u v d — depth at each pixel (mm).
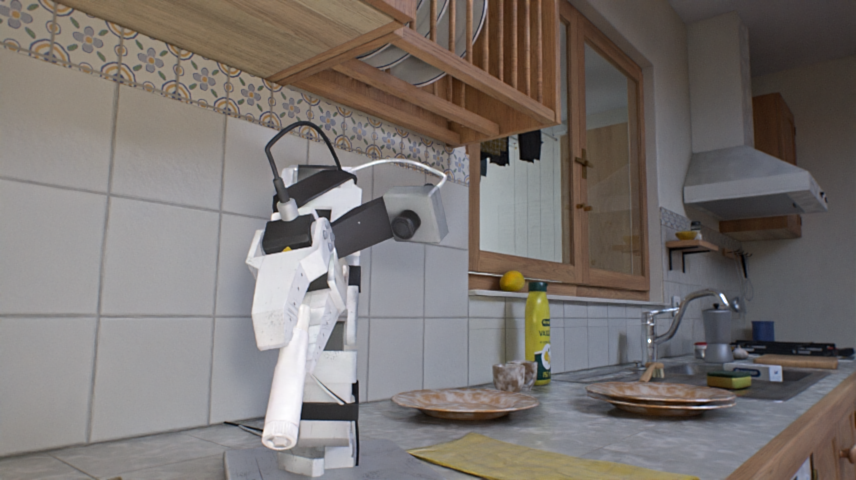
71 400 660
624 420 869
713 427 823
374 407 958
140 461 597
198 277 788
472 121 1086
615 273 1990
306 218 340
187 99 792
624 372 1610
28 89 649
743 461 630
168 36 757
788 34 2868
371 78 885
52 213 658
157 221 750
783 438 744
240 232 842
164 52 771
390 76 918
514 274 1407
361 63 870
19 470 558
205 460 605
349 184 406
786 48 3017
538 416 893
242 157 853
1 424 609
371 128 1064
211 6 681
